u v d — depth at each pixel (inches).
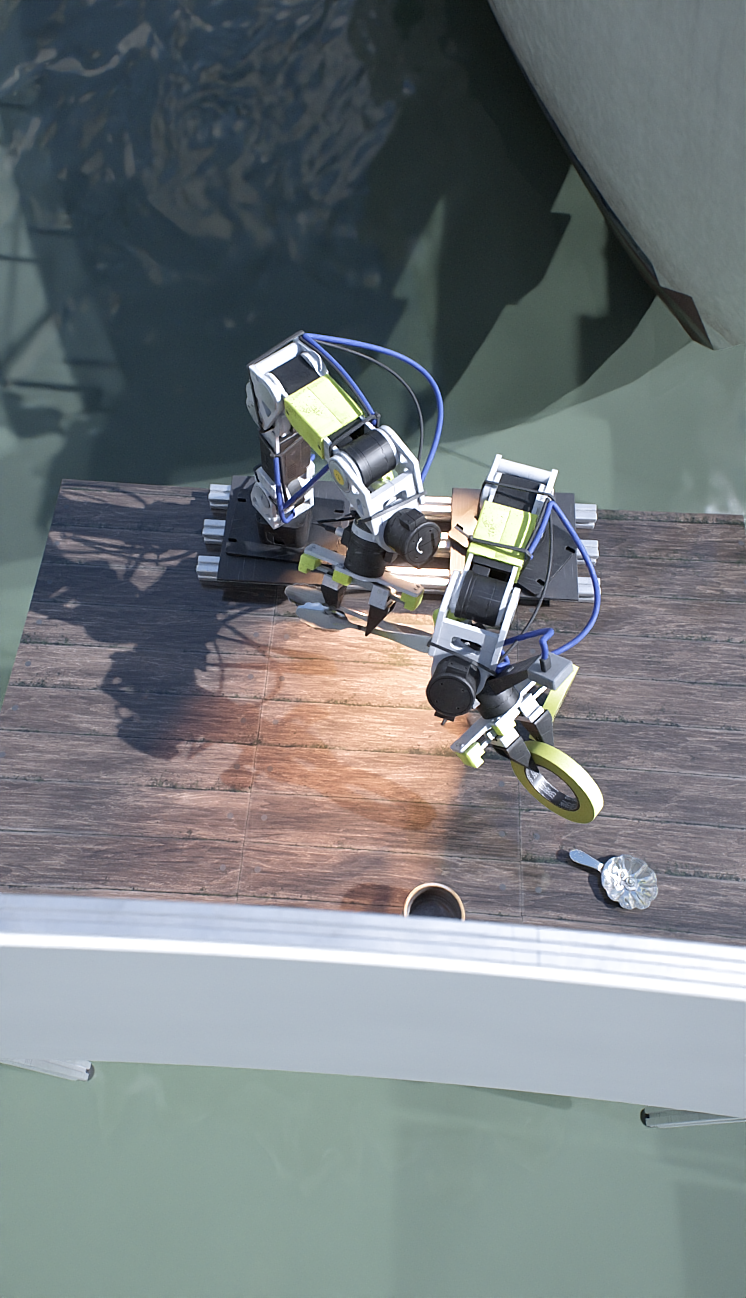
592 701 56.99
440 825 53.48
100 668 58.11
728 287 94.12
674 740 55.85
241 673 57.92
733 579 60.89
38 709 56.88
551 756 45.02
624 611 59.85
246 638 59.04
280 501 52.83
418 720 56.43
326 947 20.28
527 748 45.37
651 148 93.29
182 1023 32.10
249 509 61.40
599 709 56.75
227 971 22.16
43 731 56.23
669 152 90.35
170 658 58.41
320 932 20.58
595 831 53.34
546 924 51.03
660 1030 24.91
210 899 51.67
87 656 58.50
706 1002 20.56
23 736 56.10
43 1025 34.36
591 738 55.89
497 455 45.85
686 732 56.08
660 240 102.67
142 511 63.50
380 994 23.78
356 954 20.20
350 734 56.03
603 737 55.92
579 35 97.19
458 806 53.98
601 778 54.76
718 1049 26.88
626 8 86.66
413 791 54.40
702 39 78.96
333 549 59.96
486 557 43.34
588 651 58.55
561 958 20.17
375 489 44.99
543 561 59.49
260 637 59.07
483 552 43.36
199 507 63.65
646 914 51.30
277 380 45.33
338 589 48.70
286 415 46.05
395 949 20.24
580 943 20.32
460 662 41.66
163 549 62.11
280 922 20.61
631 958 20.35
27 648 58.77
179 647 58.76
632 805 54.03
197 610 59.98
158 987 25.01
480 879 52.10
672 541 62.25
